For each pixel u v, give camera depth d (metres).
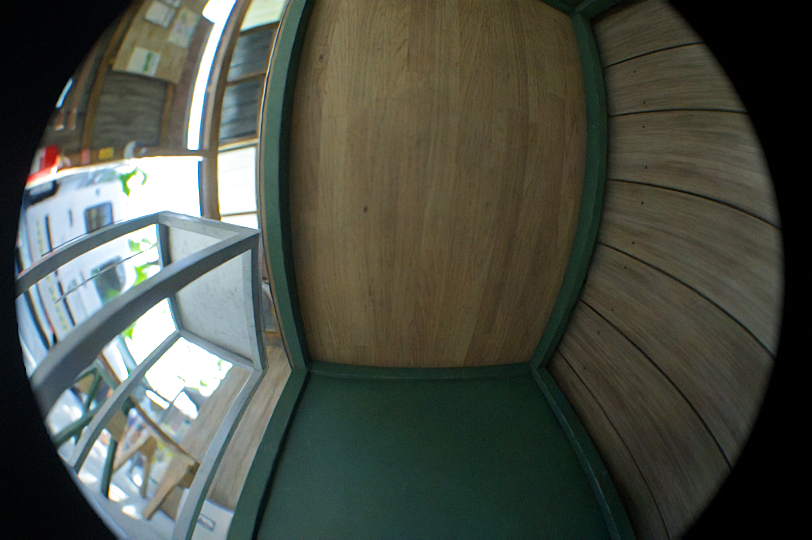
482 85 0.259
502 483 0.227
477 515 0.180
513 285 0.406
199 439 0.982
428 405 0.398
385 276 0.394
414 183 0.331
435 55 0.237
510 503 0.188
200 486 0.165
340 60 0.238
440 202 0.344
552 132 0.284
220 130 1.553
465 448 0.302
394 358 0.474
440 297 0.413
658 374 0.160
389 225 0.358
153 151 0.739
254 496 0.161
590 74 0.194
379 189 0.334
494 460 0.272
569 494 0.166
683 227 0.131
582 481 0.178
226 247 0.291
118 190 1.126
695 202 0.097
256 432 1.279
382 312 0.424
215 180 1.617
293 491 0.200
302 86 0.254
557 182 0.323
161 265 0.381
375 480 0.245
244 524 0.110
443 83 0.261
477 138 0.300
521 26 0.186
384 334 0.446
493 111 0.278
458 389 0.438
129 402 0.345
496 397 0.410
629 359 0.236
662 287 0.182
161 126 0.732
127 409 0.323
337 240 0.366
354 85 0.261
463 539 0.144
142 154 0.624
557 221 0.353
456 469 0.264
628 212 0.255
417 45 0.229
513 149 0.304
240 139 1.556
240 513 0.124
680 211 0.133
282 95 0.229
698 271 0.106
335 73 0.249
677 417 0.088
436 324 0.438
